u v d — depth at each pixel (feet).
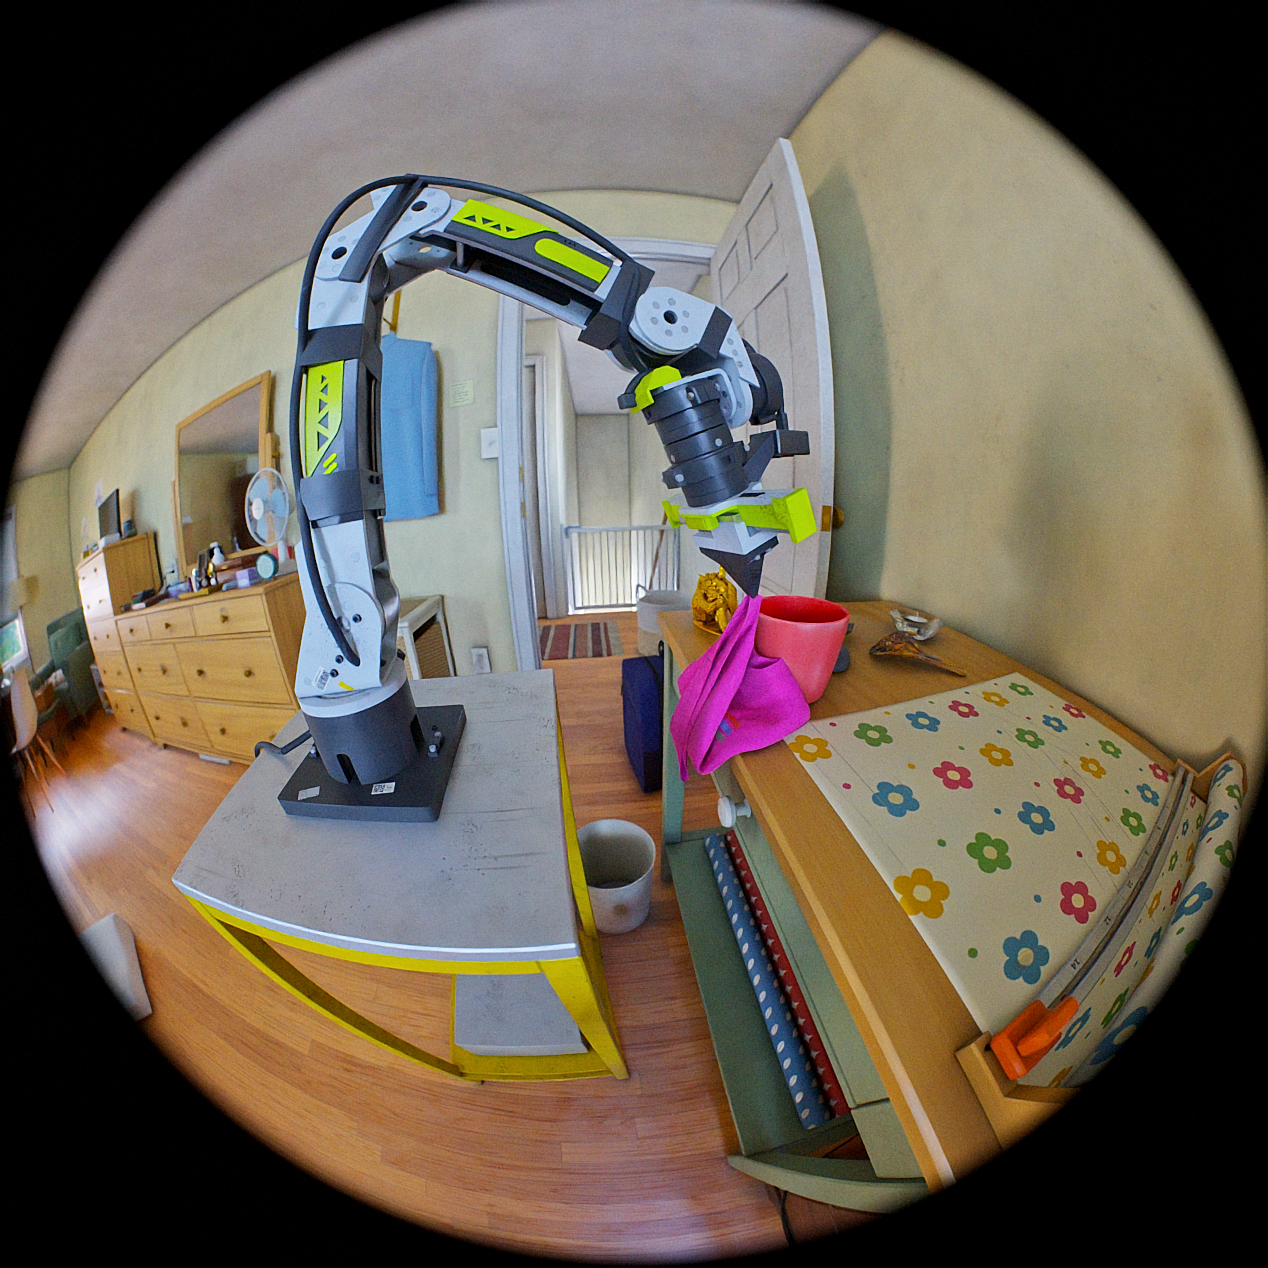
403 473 3.931
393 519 4.062
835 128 1.187
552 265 0.613
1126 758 0.558
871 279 1.987
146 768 2.560
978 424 1.555
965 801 0.711
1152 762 0.456
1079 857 0.388
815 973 0.588
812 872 0.633
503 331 3.838
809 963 0.623
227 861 0.429
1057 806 0.563
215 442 3.248
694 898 2.258
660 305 0.726
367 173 1.637
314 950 0.407
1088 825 0.449
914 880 0.549
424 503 4.085
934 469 2.021
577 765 4.638
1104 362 0.558
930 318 1.613
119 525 2.561
